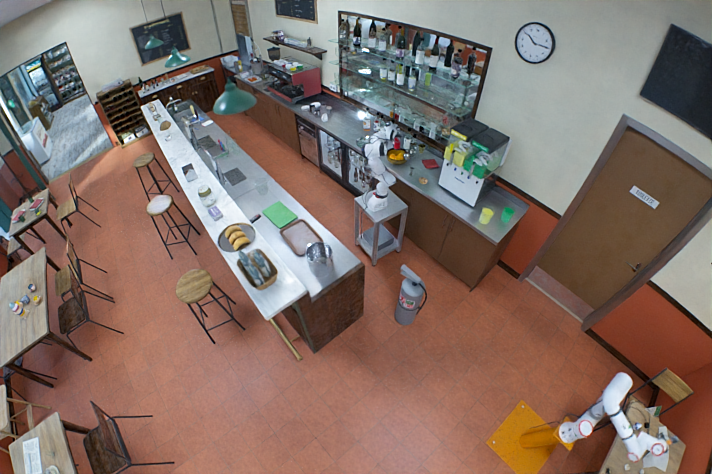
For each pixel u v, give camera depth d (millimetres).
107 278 3023
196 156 2835
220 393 2330
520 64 2030
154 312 2796
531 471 1917
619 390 1238
